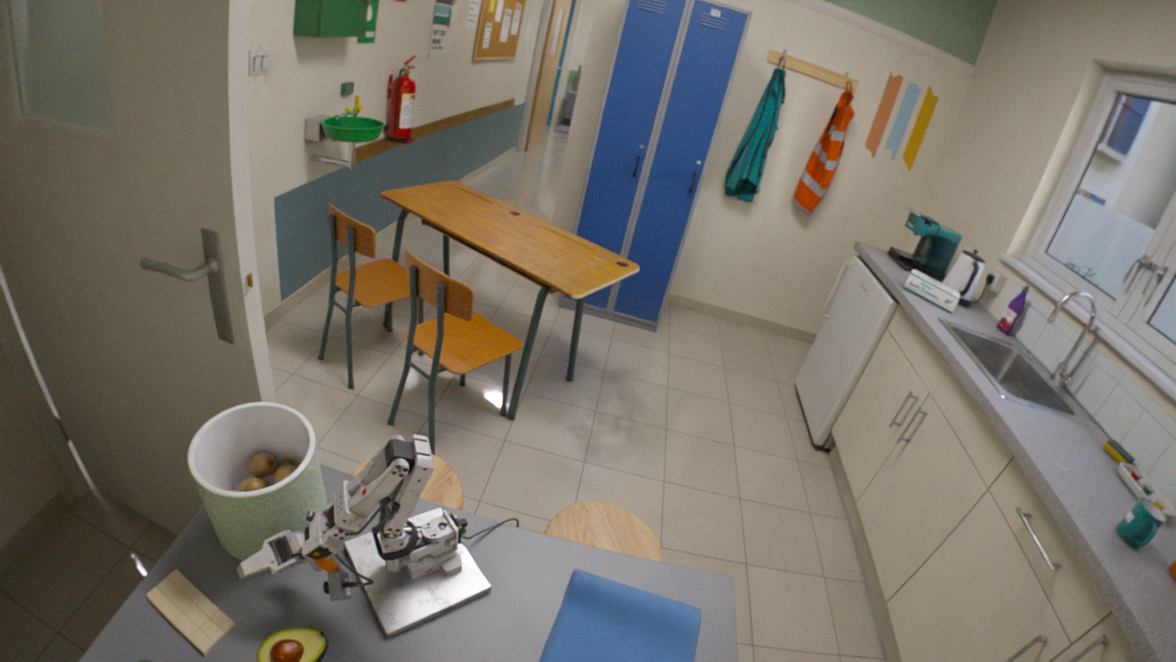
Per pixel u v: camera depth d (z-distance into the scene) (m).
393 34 2.534
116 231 0.711
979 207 2.277
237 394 0.844
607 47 2.672
